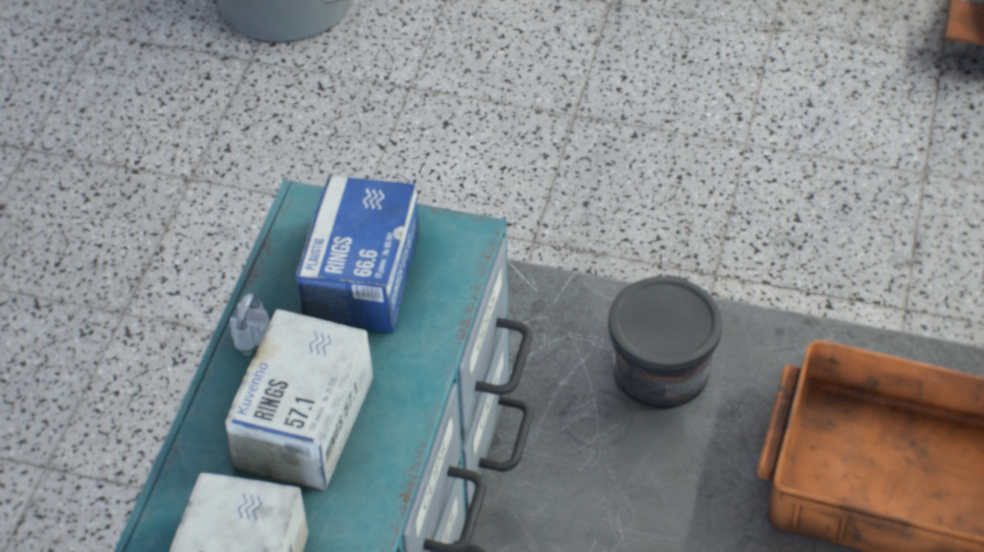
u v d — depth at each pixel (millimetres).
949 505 1576
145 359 2767
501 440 1636
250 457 1322
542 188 2984
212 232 2936
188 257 2901
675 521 1576
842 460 1609
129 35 3252
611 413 1653
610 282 1756
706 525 1573
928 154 3014
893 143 3033
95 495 2607
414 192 1444
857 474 1599
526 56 3194
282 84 3160
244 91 3151
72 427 2687
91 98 3147
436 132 3075
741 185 2978
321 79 3167
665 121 3080
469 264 1466
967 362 1683
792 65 3163
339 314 1415
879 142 3035
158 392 2726
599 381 1678
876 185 2971
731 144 3040
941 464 1604
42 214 2970
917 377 1614
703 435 1635
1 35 3258
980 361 1684
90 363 2765
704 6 3269
